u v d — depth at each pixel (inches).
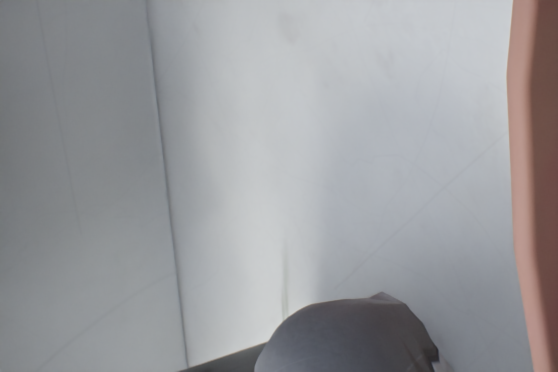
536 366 6.60
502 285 11.25
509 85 6.06
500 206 10.92
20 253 14.43
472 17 10.39
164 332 16.10
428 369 4.66
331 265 13.21
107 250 15.13
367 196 12.33
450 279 11.79
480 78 10.57
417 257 12.06
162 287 15.82
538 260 6.38
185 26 13.78
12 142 13.86
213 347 15.84
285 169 13.25
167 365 16.33
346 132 12.24
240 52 13.14
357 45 11.66
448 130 11.10
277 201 13.58
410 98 11.35
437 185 11.47
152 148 14.97
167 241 15.60
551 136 6.19
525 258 6.39
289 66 12.58
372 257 12.61
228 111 13.71
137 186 15.05
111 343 15.67
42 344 15.07
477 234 11.28
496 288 11.33
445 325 12.09
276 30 12.53
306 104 12.58
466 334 11.89
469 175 11.09
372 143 11.99
